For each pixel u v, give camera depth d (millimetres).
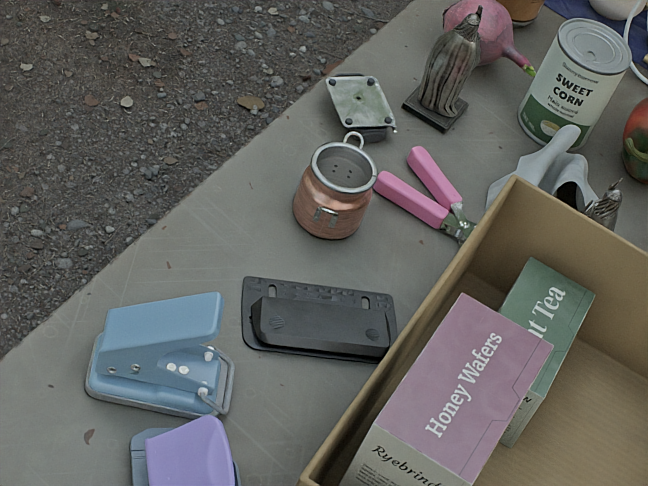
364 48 1335
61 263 2257
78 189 2377
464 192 1240
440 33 1383
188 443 918
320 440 1024
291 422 1027
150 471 919
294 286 1111
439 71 1251
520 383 883
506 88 1354
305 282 1120
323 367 1069
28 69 2536
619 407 1116
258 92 2659
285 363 1062
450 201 1204
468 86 1340
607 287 1101
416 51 1354
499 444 1059
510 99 1344
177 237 1115
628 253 1068
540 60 1399
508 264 1140
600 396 1118
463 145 1281
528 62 1325
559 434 1081
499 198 1057
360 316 1092
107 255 2300
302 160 1211
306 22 2838
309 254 1141
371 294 1127
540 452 1064
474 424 852
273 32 2786
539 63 1396
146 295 1068
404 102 1285
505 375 885
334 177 1180
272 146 1213
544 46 1417
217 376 1021
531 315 1055
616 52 1262
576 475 1059
